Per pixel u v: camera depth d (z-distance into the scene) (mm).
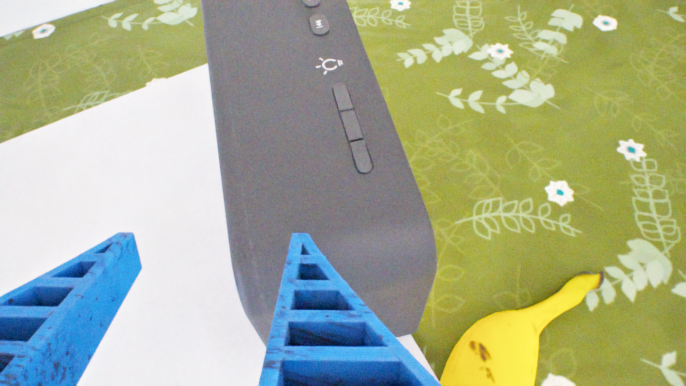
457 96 300
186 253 250
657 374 209
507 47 321
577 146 276
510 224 251
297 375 82
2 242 258
